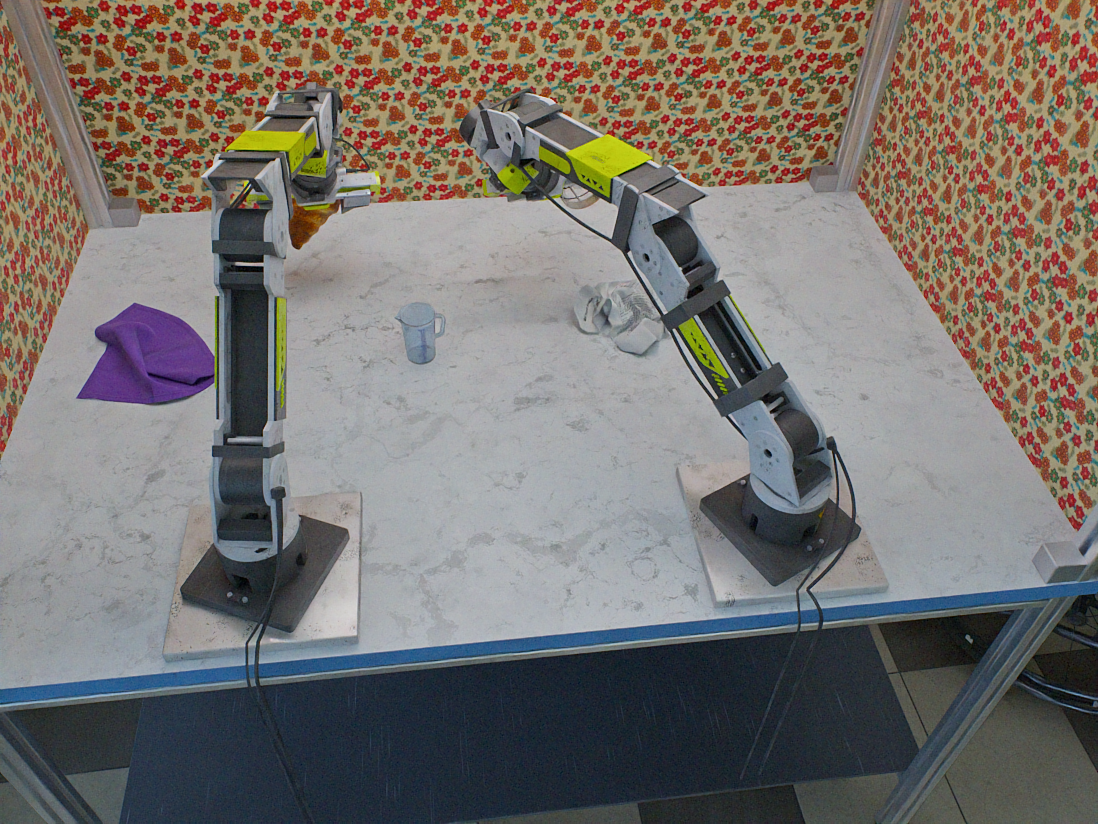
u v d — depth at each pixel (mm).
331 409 1305
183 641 1024
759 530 1119
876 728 1651
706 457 1258
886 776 1826
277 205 976
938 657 2013
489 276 1528
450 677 1701
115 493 1190
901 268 1571
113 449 1243
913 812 1654
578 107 1590
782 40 1551
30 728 1853
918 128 1496
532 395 1334
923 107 1476
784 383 1070
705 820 1758
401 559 1129
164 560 1120
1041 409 1235
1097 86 1088
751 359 1102
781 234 1633
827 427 1303
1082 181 1125
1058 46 1150
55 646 1036
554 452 1258
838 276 1551
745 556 1120
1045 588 1128
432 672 1707
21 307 1318
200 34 1426
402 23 1453
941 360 1408
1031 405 1256
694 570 1128
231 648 1021
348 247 1575
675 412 1317
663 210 1008
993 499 1218
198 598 1049
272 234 975
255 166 971
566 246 1592
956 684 1969
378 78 1510
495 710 1658
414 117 1566
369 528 1161
